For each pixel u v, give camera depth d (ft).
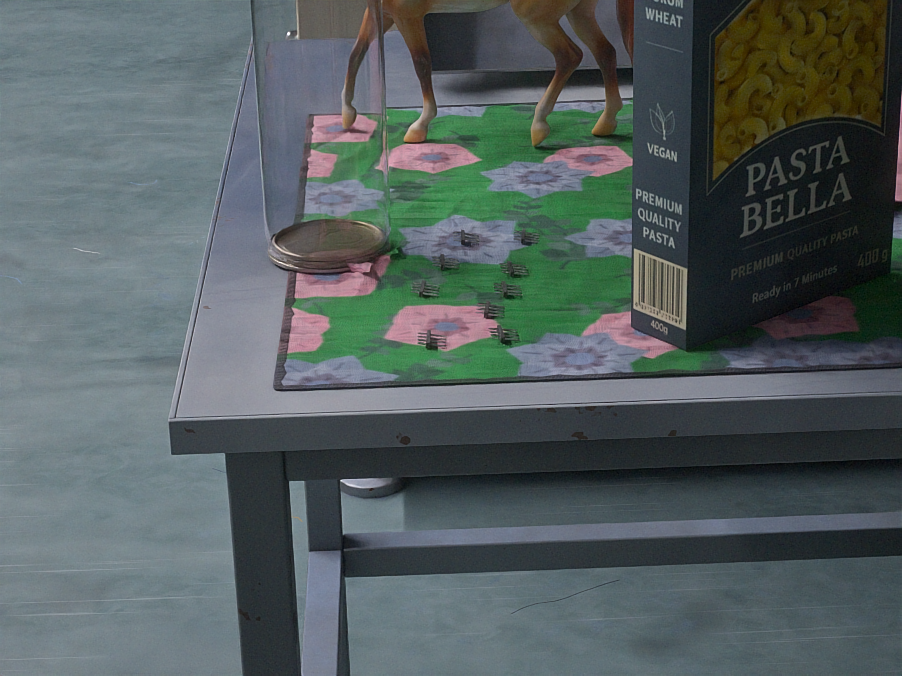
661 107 2.790
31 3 12.904
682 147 2.779
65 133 10.390
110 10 12.685
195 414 2.745
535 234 3.321
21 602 6.131
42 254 8.815
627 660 5.760
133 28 12.269
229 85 11.106
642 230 2.889
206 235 8.979
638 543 4.912
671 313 2.888
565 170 3.621
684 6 2.702
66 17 12.555
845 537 4.925
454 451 2.835
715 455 2.851
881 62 2.972
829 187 2.981
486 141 3.783
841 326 2.956
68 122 10.561
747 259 2.911
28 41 12.059
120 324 8.082
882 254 3.110
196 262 8.682
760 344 2.904
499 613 6.010
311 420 2.736
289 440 2.746
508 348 2.913
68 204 9.398
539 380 2.814
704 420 2.756
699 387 2.785
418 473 2.846
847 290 3.080
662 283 2.886
